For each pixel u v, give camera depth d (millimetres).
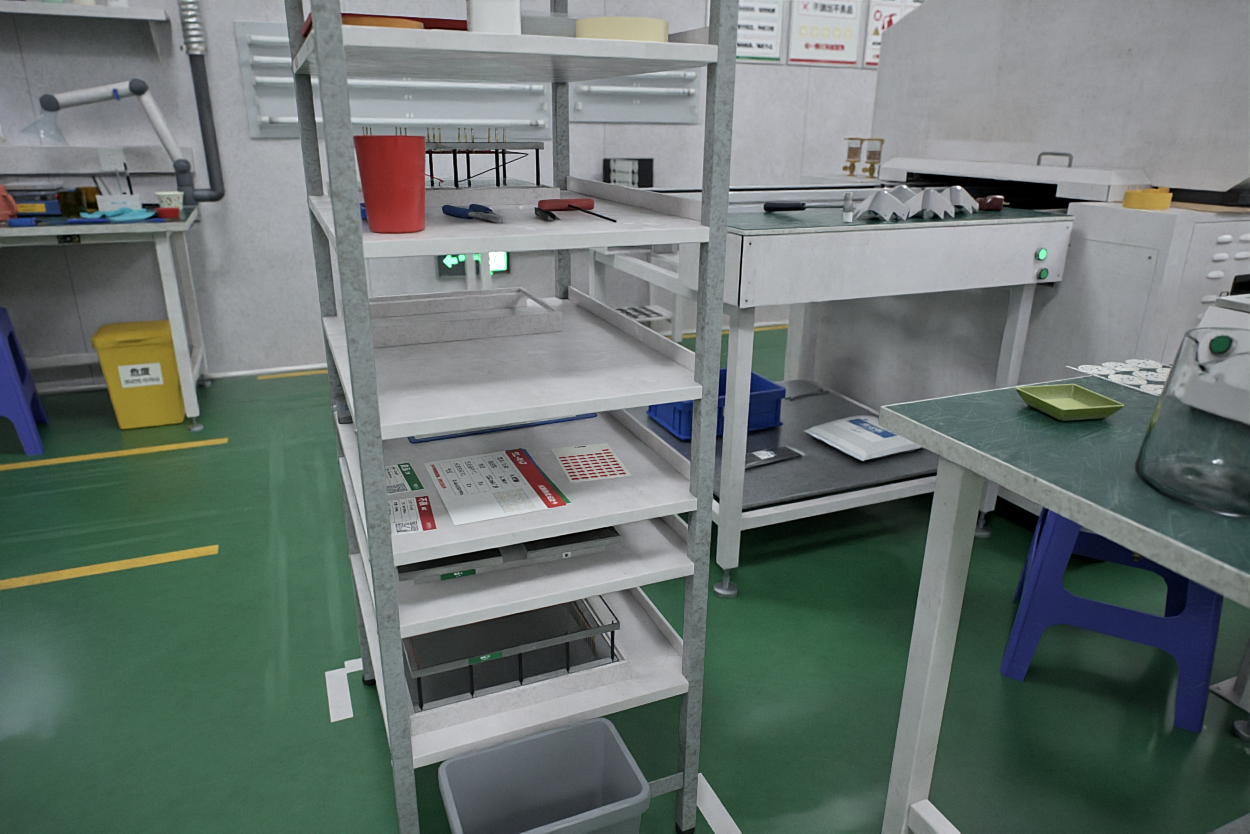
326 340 1396
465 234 886
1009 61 2414
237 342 3570
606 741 1118
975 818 1342
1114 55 2118
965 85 2574
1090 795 1392
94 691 1614
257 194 3418
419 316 1392
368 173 859
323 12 749
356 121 3424
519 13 865
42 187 2834
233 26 3199
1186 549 674
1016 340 2076
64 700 1588
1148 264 1830
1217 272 1869
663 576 1117
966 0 2530
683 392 1035
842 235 1707
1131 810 1362
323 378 3579
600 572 1105
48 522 2282
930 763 1130
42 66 3009
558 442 1282
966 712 1585
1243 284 1964
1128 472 820
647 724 1543
